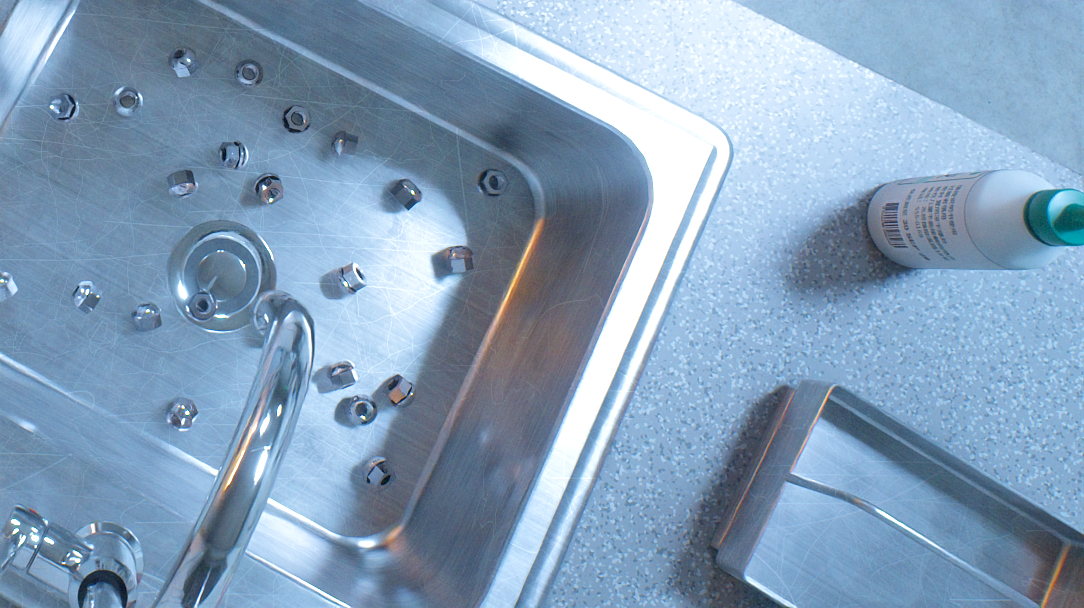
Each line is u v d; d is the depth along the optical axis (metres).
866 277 0.872
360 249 1.033
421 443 1.004
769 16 1.787
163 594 0.490
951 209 0.789
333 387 0.996
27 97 1.051
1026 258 0.758
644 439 0.846
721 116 0.892
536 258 1.018
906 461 0.834
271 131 1.051
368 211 1.040
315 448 1.001
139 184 1.039
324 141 1.050
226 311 1.020
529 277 1.012
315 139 1.051
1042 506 0.797
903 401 0.856
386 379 1.013
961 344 0.865
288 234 1.034
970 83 1.775
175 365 1.010
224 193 1.039
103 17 1.066
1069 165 1.756
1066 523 0.795
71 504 0.825
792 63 0.901
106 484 0.828
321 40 1.026
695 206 0.875
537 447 0.853
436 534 0.931
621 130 0.886
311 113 1.055
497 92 0.933
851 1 1.795
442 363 1.017
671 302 0.862
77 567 0.747
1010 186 0.764
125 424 0.999
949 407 0.856
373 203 1.041
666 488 0.840
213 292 1.020
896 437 0.837
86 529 0.815
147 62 1.060
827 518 0.826
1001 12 1.798
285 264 1.029
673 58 0.899
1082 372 0.863
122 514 0.824
